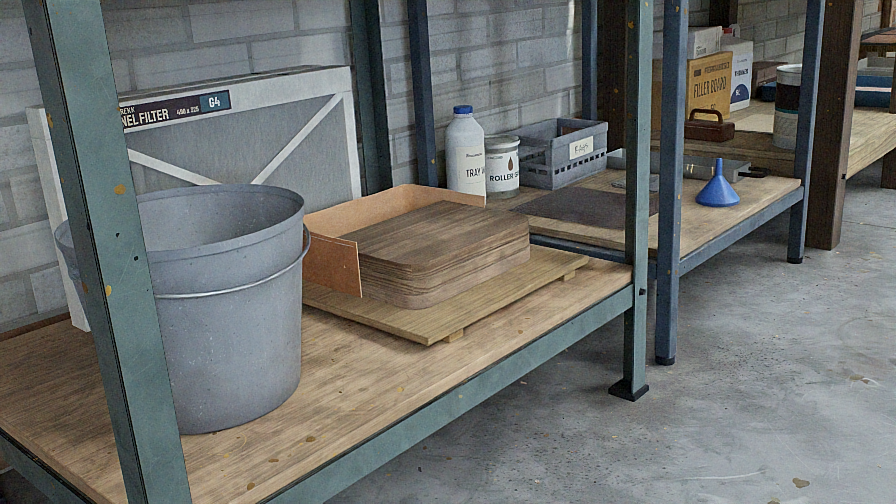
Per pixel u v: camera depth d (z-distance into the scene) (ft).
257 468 2.748
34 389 3.386
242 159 4.231
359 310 3.794
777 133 6.854
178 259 2.660
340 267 3.983
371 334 3.724
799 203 6.206
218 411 2.943
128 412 2.227
